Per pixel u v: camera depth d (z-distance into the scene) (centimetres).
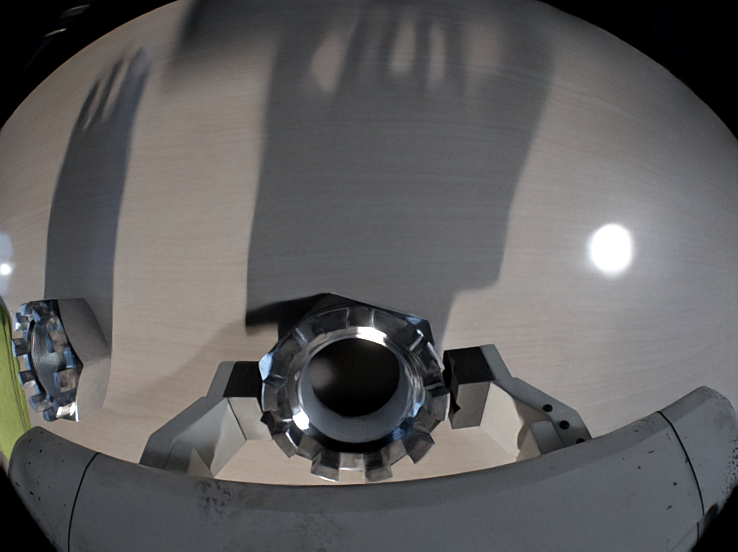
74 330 8.7
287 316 11.0
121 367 10.5
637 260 12.0
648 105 12.3
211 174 10.9
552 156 11.7
